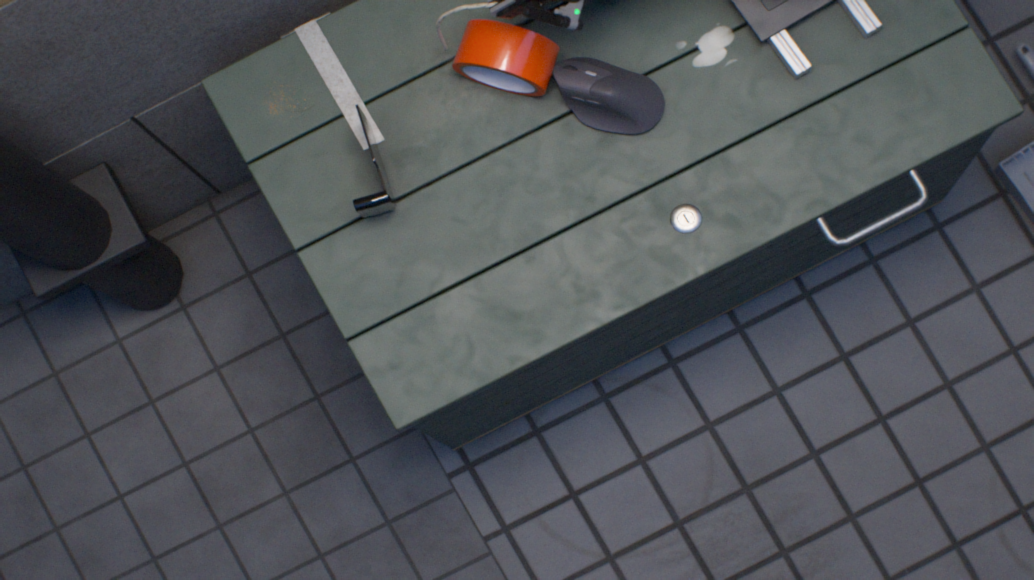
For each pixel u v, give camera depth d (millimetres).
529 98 2128
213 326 2735
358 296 2111
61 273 2364
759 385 2666
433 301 2104
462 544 2666
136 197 2581
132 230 2365
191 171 2594
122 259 2387
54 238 2197
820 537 2632
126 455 2719
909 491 2631
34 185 2069
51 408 2736
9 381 2747
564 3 2145
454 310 2101
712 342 2682
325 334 2722
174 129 2397
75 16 1928
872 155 2091
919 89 2097
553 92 2127
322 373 2714
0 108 2058
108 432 2725
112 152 2366
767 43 2117
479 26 2052
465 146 2126
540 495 2667
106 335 2745
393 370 2097
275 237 2746
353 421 2701
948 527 2622
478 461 2683
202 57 2212
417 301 2106
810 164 2094
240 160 2650
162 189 2604
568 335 2088
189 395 2724
